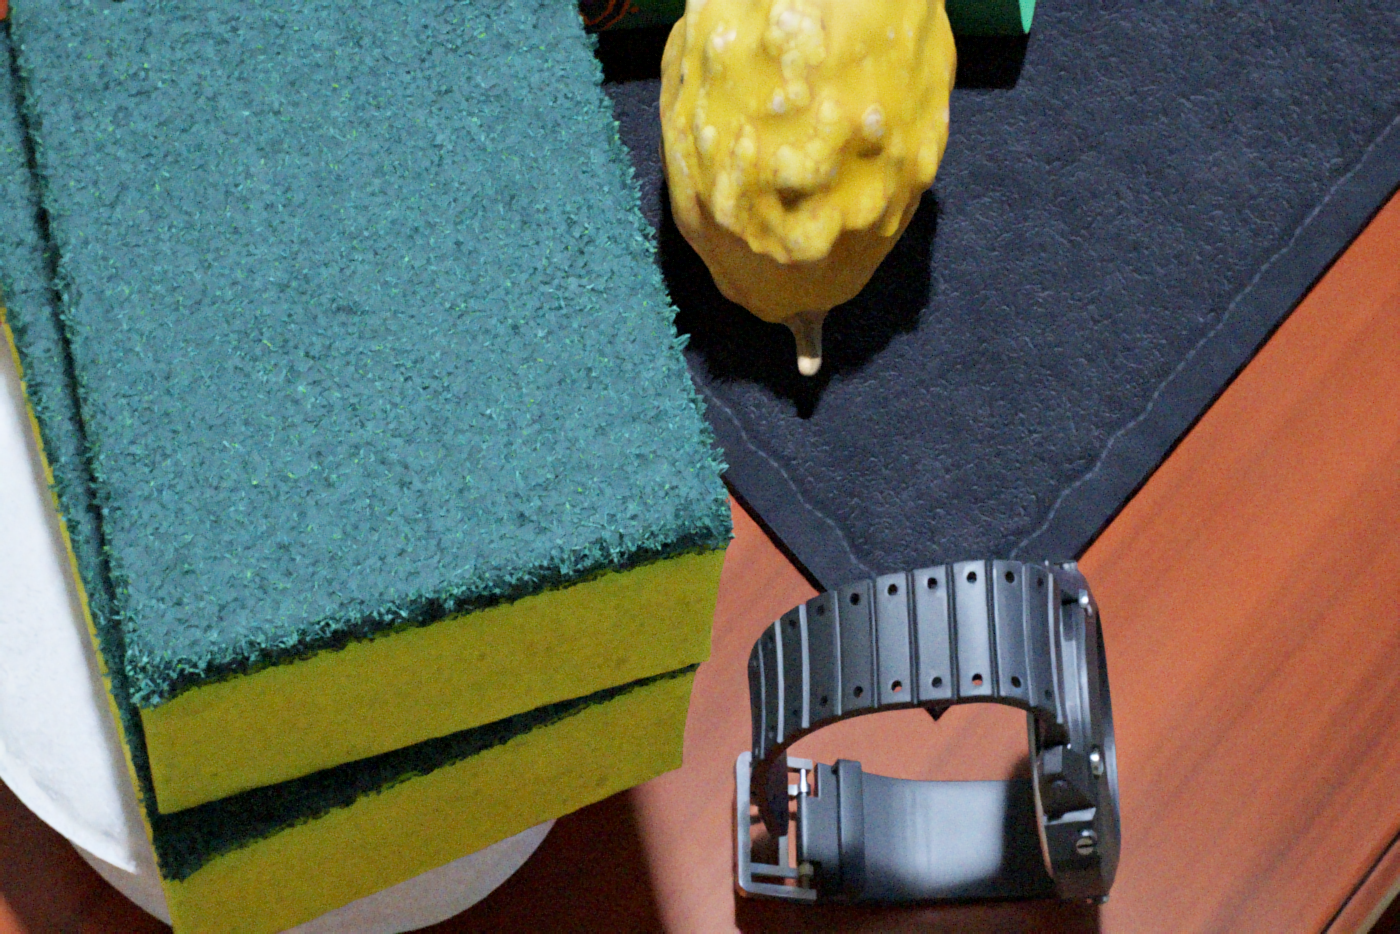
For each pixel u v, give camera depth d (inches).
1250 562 22.43
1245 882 21.37
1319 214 23.52
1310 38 24.22
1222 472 22.75
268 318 17.20
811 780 21.75
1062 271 23.34
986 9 23.33
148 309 17.17
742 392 22.94
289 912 18.59
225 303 17.23
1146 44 24.22
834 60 21.08
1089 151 23.80
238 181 17.66
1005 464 22.64
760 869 21.02
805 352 22.51
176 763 16.91
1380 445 22.82
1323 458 22.78
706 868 21.48
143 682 16.09
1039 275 23.33
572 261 17.60
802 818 21.22
